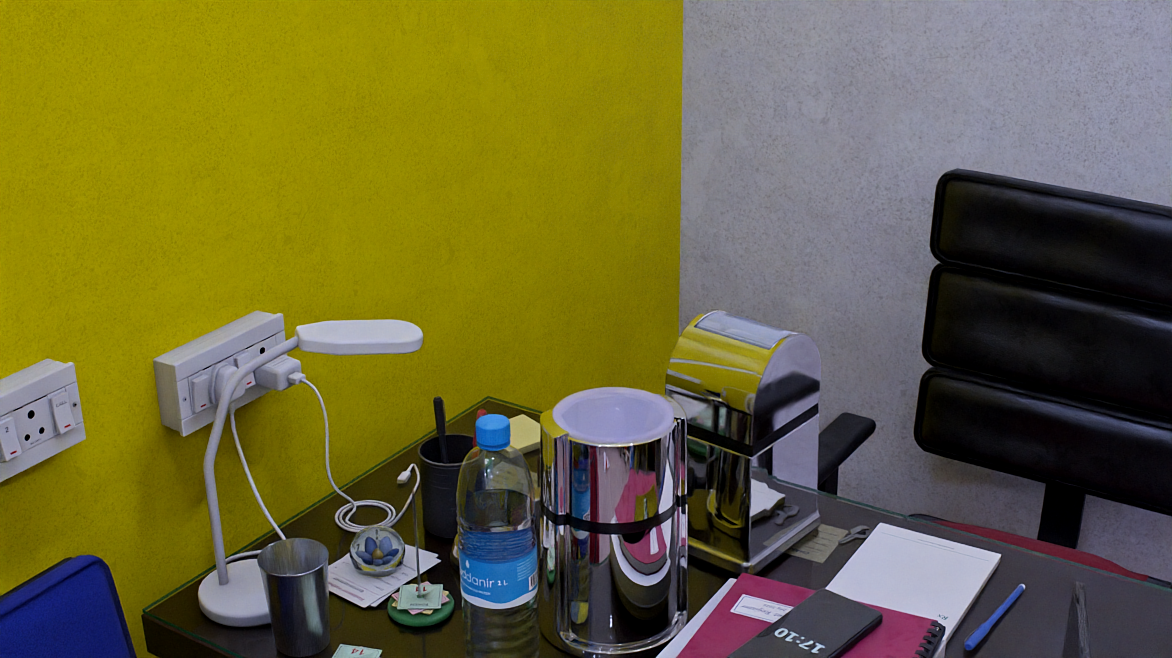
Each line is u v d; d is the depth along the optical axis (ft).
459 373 7.237
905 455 8.470
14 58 4.735
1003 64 7.388
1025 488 8.117
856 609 4.871
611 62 7.782
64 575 4.651
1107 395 7.145
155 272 5.468
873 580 5.428
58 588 4.633
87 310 5.230
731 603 4.972
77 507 5.374
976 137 7.600
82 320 5.220
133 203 5.307
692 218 8.721
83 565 4.710
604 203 8.022
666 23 8.164
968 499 8.339
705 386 5.376
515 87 7.121
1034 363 7.304
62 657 4.608
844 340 8.439
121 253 5.309
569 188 7.704
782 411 5.423
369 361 6.641
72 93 4.968
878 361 8.364
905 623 4.845
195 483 5.874
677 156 8.579
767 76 8.142
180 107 5.396
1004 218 7.221
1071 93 7.244
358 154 6.284
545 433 4.895
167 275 5.521
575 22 7.426
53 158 4.961
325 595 5.048
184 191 5.504
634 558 4.949
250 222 5.832
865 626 4.781
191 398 5.568
